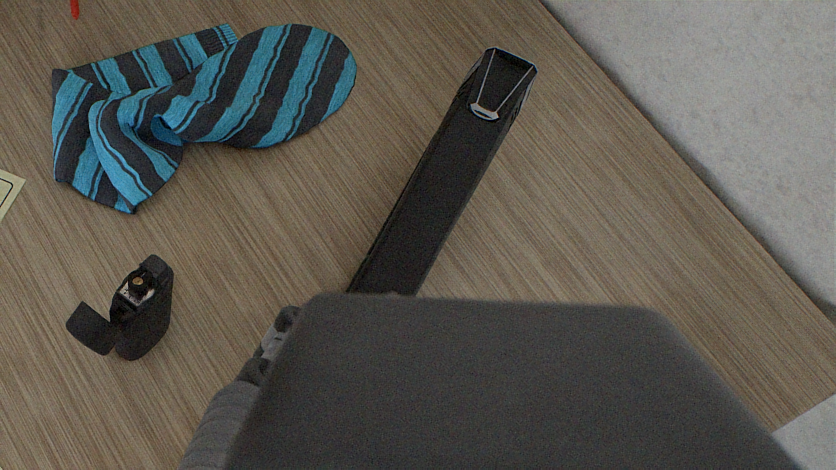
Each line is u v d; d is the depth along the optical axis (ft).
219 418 0.457
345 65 1.397
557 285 1.271
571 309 0.192
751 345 1.246
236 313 1.231
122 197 1.248
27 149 1.323
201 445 0.428
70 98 1.320
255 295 1.243
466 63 1.426
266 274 1.257
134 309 1.044
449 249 1.286
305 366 0.166
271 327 0.636
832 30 1.123
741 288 1.282
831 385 1.227
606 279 1.278
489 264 1.279
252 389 0.492
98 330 0.963
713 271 1.291
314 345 0.178
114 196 1.288
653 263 1.292
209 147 1.339
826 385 1.226
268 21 1.443
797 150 1.241
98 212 1.285
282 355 0.178
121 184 1.241
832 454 1.426
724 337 1.249
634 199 1.335
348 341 0.179
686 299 1.271
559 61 1.436
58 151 1.276
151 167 1.261
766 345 1.247
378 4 1.468
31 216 1.278
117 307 1.050
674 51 1.347
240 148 1.341
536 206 1.323
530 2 1.484
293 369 0.166
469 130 1.116
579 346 0.168
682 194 1.343
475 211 1.314
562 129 1.382
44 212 1.281
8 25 1.416
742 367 1.232
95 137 1.261
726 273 1.291
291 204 1.305
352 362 0.167
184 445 1.152
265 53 1.397
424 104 1.389
